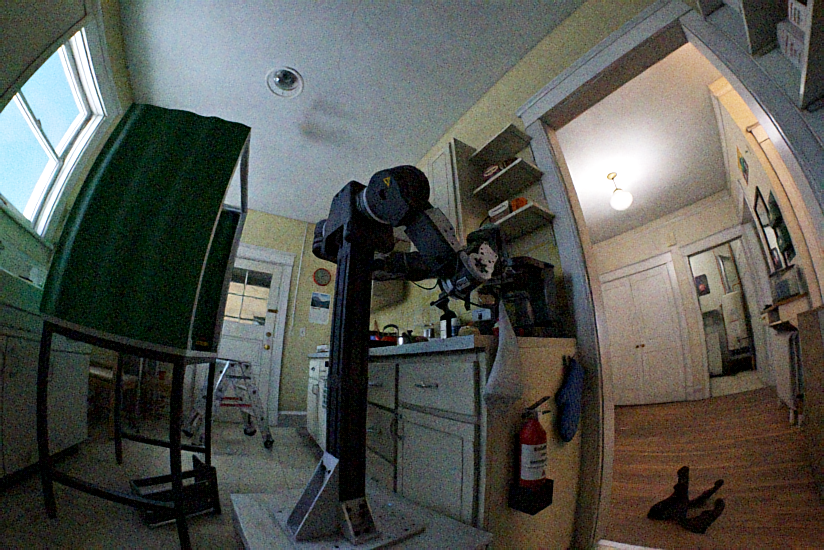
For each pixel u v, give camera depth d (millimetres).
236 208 1746
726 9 291
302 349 3256
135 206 749
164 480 768
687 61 1071
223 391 1851
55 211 913
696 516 438
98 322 586
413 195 515
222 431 2178
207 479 908
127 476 791
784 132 276
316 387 2241
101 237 660
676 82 1286
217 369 2160
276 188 3008
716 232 2352
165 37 1100
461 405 716
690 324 2592
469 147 1626
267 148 2379
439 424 777
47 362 446
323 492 398
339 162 2638
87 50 659
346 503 409
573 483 758
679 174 2271
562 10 1107
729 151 1474
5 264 492
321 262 3731
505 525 572
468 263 480
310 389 2453
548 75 1296
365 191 557
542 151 1287
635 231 3565
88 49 658
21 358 393
